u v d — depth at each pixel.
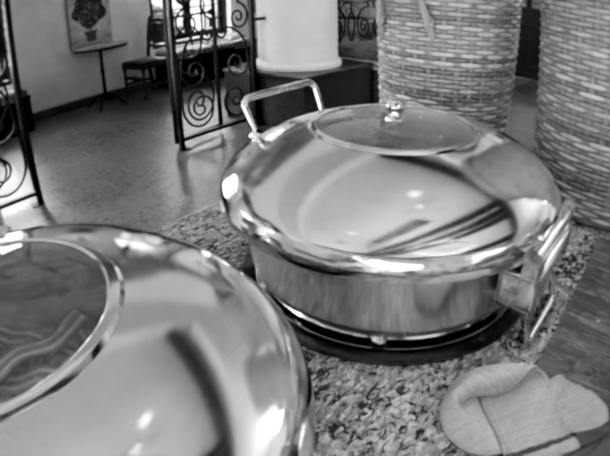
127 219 2.879
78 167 3.736
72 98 5.548
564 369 0.459
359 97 4.646
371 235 0.430
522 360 0.484
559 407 0.410
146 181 3.399
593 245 0.685
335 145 0.519
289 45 4.179
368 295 0.479
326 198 0.460
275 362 0.286
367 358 0.501
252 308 0.324
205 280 0.331
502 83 0.882
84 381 0.224
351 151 0.503
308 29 4.120
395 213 0.436
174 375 0.243
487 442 0.381
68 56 5.325
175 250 0.366
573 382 0.440
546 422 0.384
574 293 0.576
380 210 0.440
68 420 0.203
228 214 0.530
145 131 4.513
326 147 0.519
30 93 5.104
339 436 0.416
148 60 5.615
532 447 0.365
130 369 0.238
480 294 0.488
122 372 0.235
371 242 0.428
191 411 0.229
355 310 0.493
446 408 0.418
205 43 6.444
